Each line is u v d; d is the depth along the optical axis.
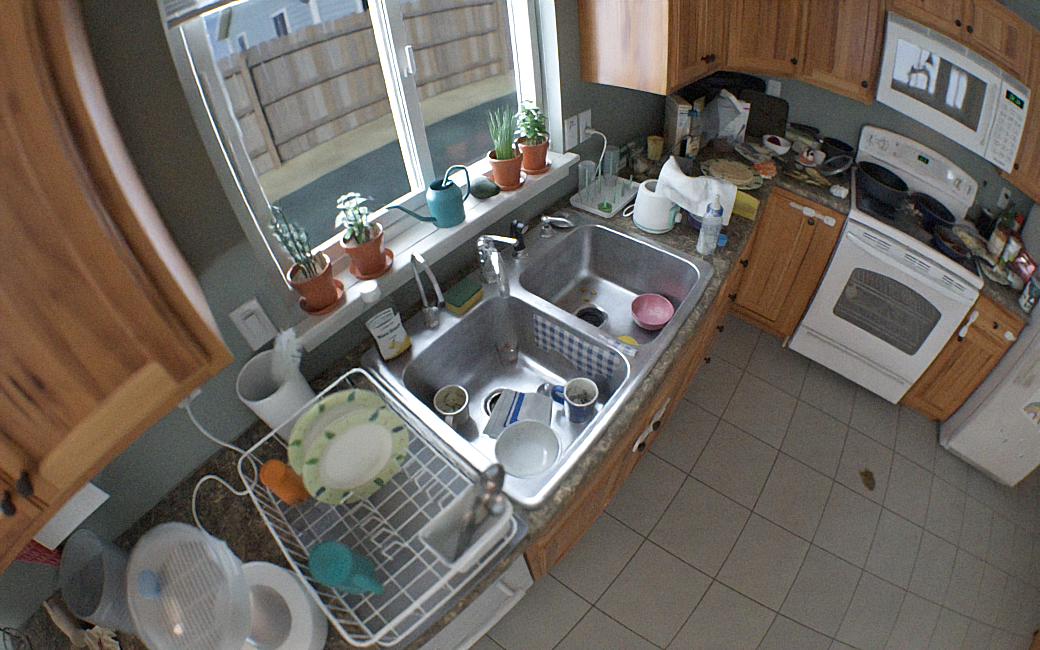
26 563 0.285
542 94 1.208
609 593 1.152
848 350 1.464
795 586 0.972
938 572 0.667
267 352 0.757
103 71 0.333
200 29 0.472
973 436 0.869
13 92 0.119
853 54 1.028
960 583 0.535
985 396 0.826
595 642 1.015
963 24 0.505
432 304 1.054
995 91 0.485
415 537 0.613
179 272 0.413
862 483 1.182
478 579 0.547
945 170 1.026
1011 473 0.624
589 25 1.053
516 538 0.600
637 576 1.182
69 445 0.251
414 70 0.826
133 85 0.386
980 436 0.829
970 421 0.887
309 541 0.605
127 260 0.281
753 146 1.576
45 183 0.182
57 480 0.234
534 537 0.607
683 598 1.077
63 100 0.177
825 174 1.382
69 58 0.162
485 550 0.546
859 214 1.166
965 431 0.912
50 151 0.176
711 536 1.236
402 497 0.673
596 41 1.075
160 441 0.627
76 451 0.259
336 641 0.461
